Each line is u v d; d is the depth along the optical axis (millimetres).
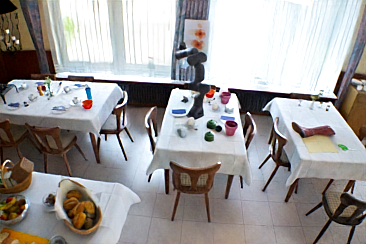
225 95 3118
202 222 2520
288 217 2598
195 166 2396
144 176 3017
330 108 3170
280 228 2481
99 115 2864
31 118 2692
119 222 1782
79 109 2824
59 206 1578
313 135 2622
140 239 2317
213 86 3374
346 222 2023
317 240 2228
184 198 2772
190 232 2416
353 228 2110
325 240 2350
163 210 2620
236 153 2317
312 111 3066
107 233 1573
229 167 2374
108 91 3226
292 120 2856
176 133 2531
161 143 2385
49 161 3111
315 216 2608
